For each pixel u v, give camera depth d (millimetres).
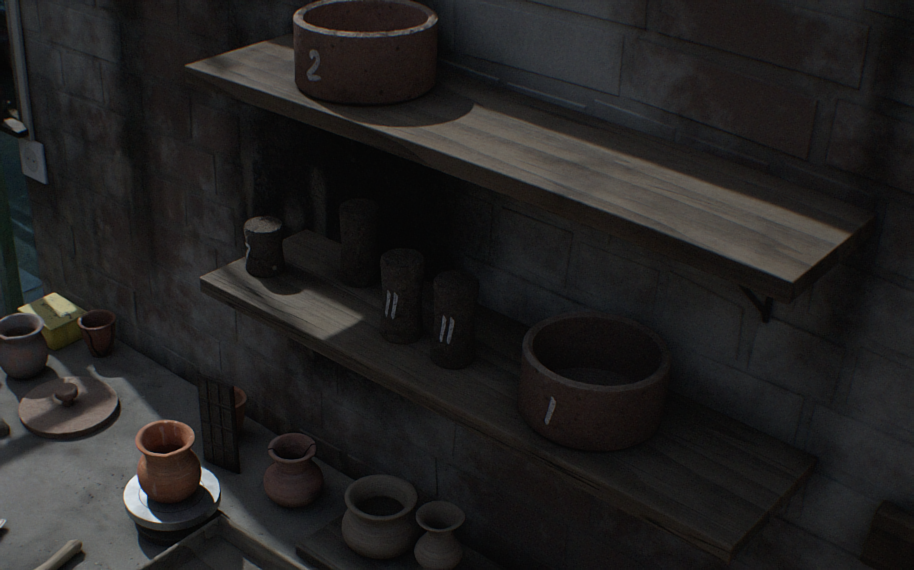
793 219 1109
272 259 1633
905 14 1020
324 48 1314
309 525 1816
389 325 1489
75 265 2318
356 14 1435
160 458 1702
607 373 1421
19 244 4477
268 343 1966
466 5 1393
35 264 4337
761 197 1150
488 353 1481
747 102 1185
